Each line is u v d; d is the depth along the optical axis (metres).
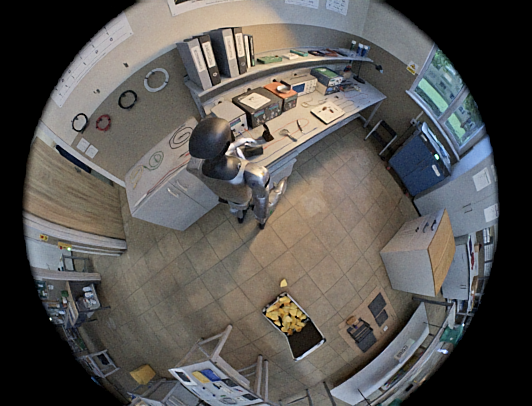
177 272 1.488
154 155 0.914
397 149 1.551
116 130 0.587
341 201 1.624
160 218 1.071
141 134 0.783
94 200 1.171
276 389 0.962
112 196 1.626
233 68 0.575
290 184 1.705
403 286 1.050
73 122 0.222
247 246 1.545
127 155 0.807
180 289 1.433
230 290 1.426
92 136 0.443
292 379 1.019
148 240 1.601
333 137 1.877
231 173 0.506
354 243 1.486
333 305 1.314
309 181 1.705
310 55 0.747
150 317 1.306
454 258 0.718
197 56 0.404
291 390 0.936
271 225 1.592
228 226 1.610
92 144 0.478
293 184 1.703
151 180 0.854
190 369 0.573
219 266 1.499
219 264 1.505
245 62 0.573
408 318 1.058
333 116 0.977
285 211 1.625
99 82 0.234
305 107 1.049
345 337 1.164
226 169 0.498
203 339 1.244
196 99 0.856
